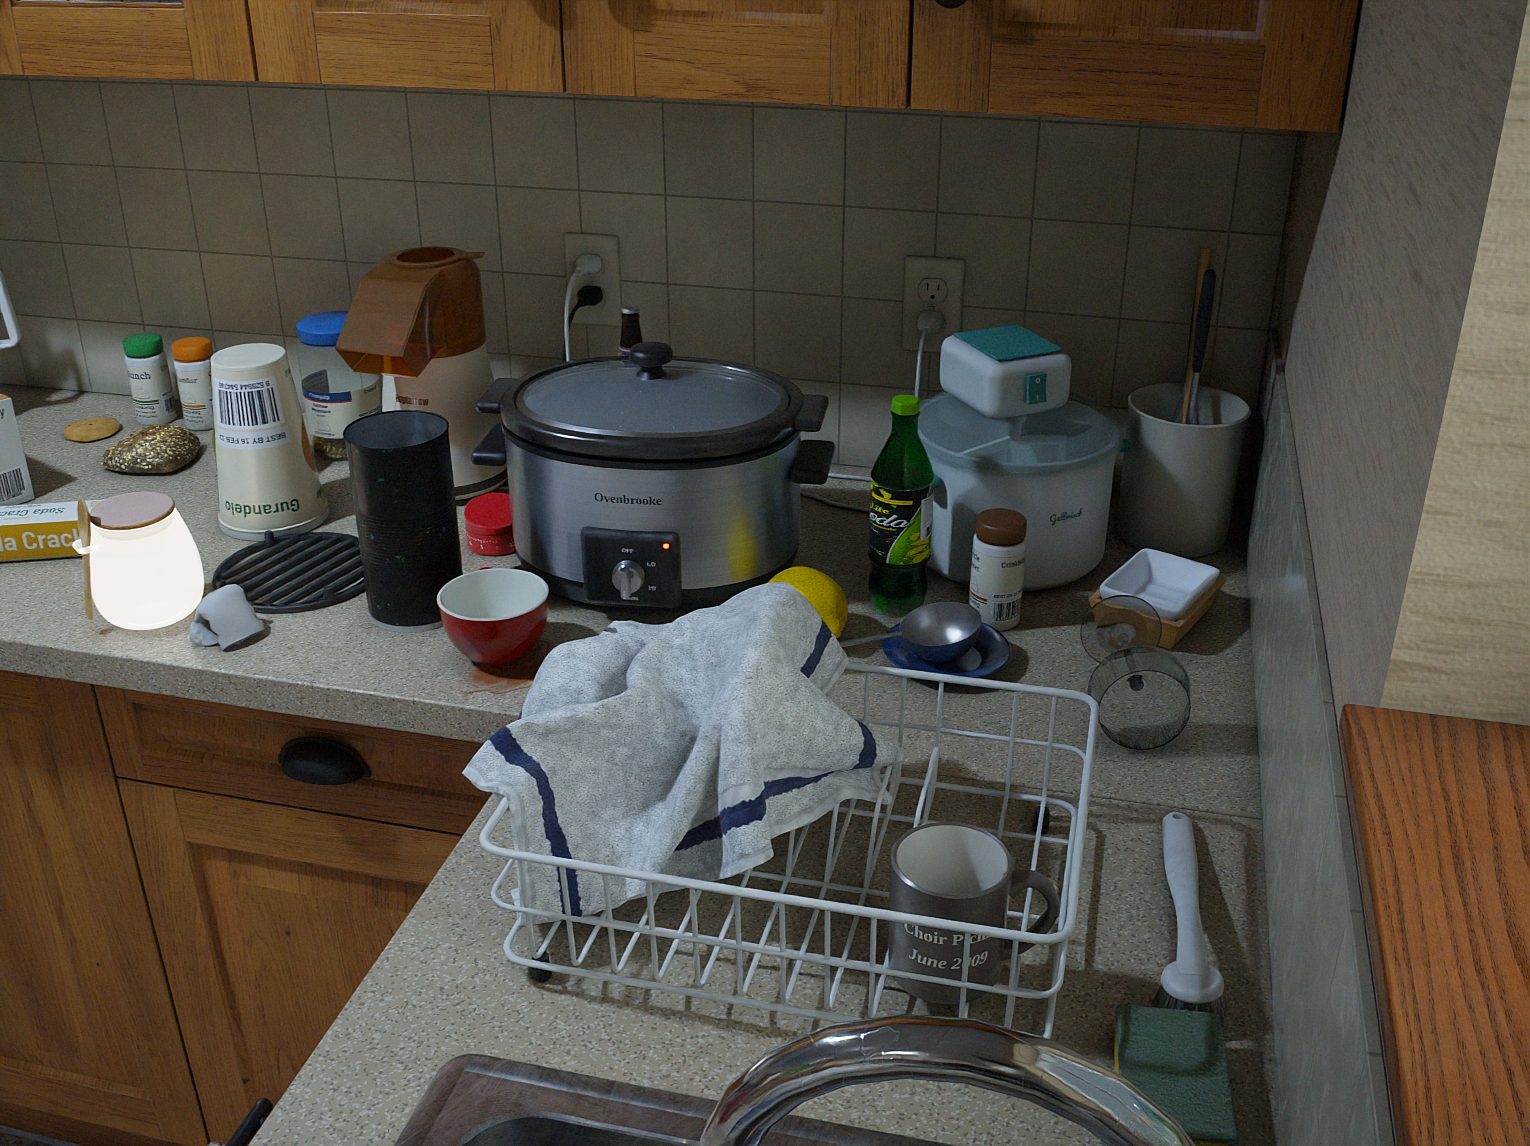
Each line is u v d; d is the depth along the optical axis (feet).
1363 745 2.626
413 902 5.223
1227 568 5.392
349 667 4.778
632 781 3.690
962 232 5.644
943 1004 3.459
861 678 4.726
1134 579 5.079
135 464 6.069
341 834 5.139
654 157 5.798
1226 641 4.931
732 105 5.634
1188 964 3.399
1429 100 2.900
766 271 5.900
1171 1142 1.744
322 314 6.174
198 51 4.919
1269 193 5.313
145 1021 5.879
